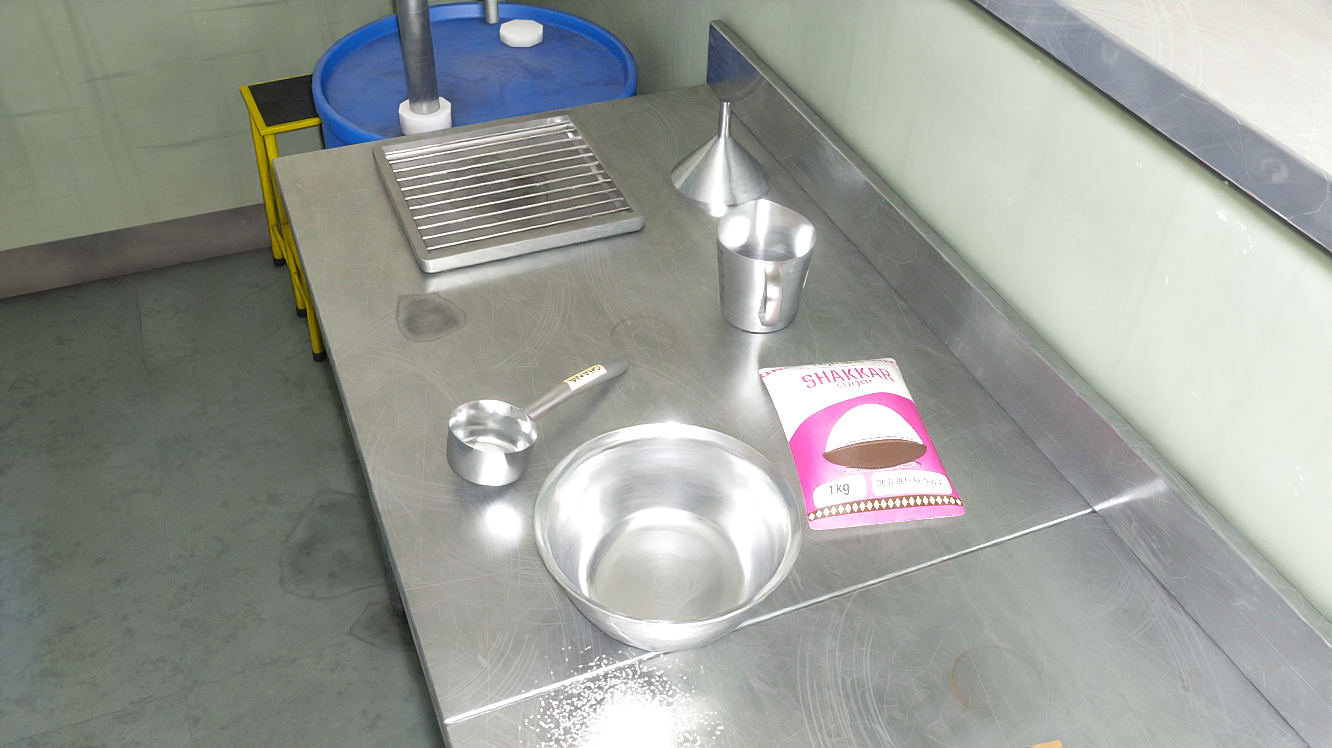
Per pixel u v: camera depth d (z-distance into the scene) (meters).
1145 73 0.575
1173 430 0.937
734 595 0.941
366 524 2.116
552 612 0.925
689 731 0.849
